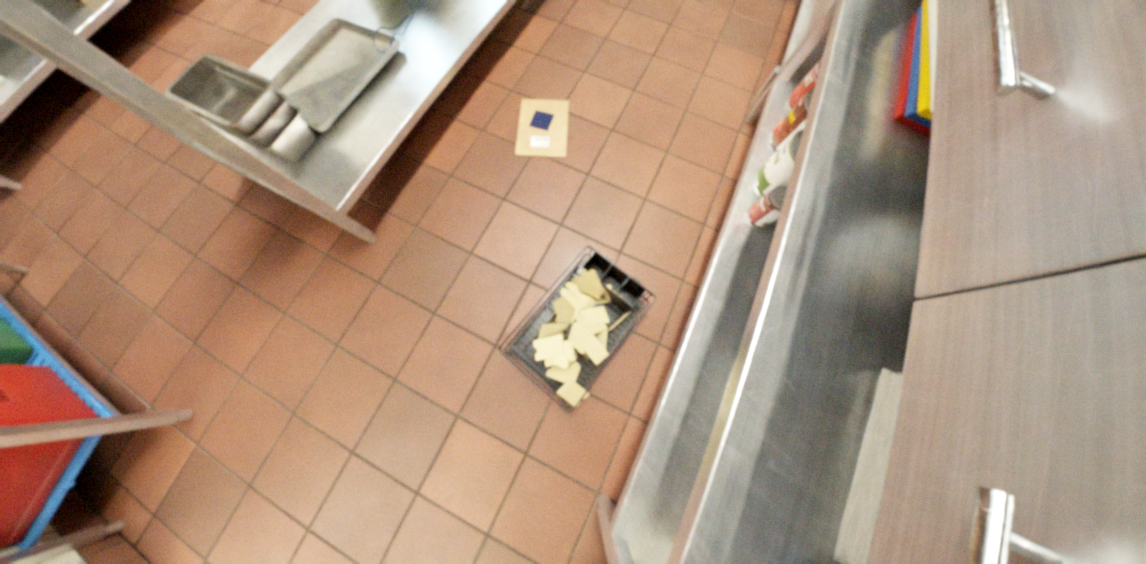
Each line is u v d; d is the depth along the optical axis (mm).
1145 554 87
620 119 1127
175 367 854
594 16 1287
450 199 1023
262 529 741
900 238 480
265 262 952
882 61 597
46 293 910
